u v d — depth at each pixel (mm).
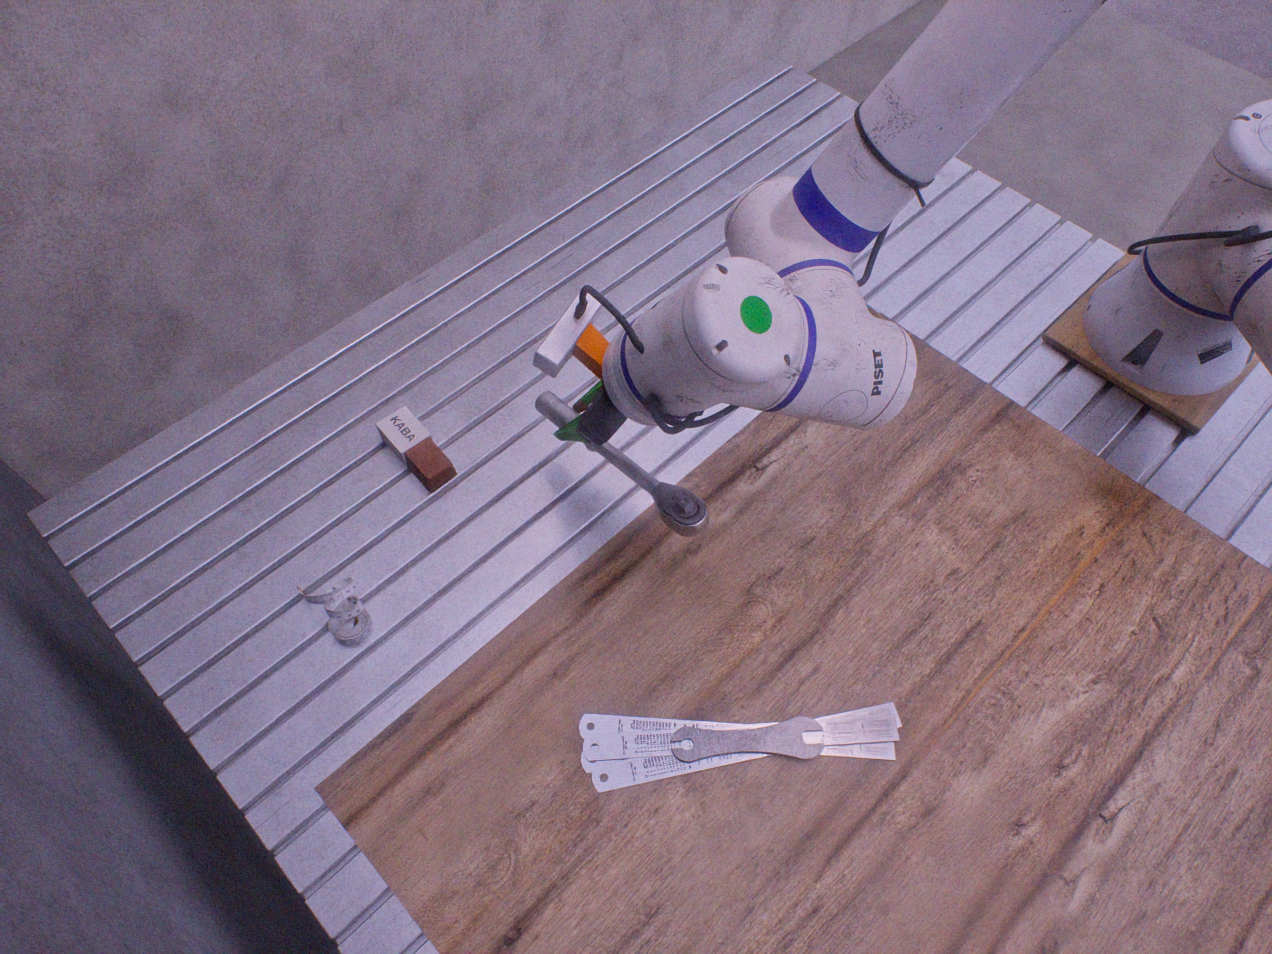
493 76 1974
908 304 1170
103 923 637
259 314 1934
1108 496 1012
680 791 833
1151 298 1031
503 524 985
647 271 1196
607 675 892
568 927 771
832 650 909
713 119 1381
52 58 1355
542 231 1235
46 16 1316
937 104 660
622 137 2428
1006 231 1244
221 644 906
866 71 2902
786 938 768
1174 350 1040
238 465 1022
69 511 988
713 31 2418
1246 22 3066
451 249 2229
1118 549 976
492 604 940
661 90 2419
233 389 1081
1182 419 1059
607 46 2167
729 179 1297
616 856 802
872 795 833
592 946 763
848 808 826
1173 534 986
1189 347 1031
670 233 1236
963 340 1136
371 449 1038
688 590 943
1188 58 2950
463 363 1107
